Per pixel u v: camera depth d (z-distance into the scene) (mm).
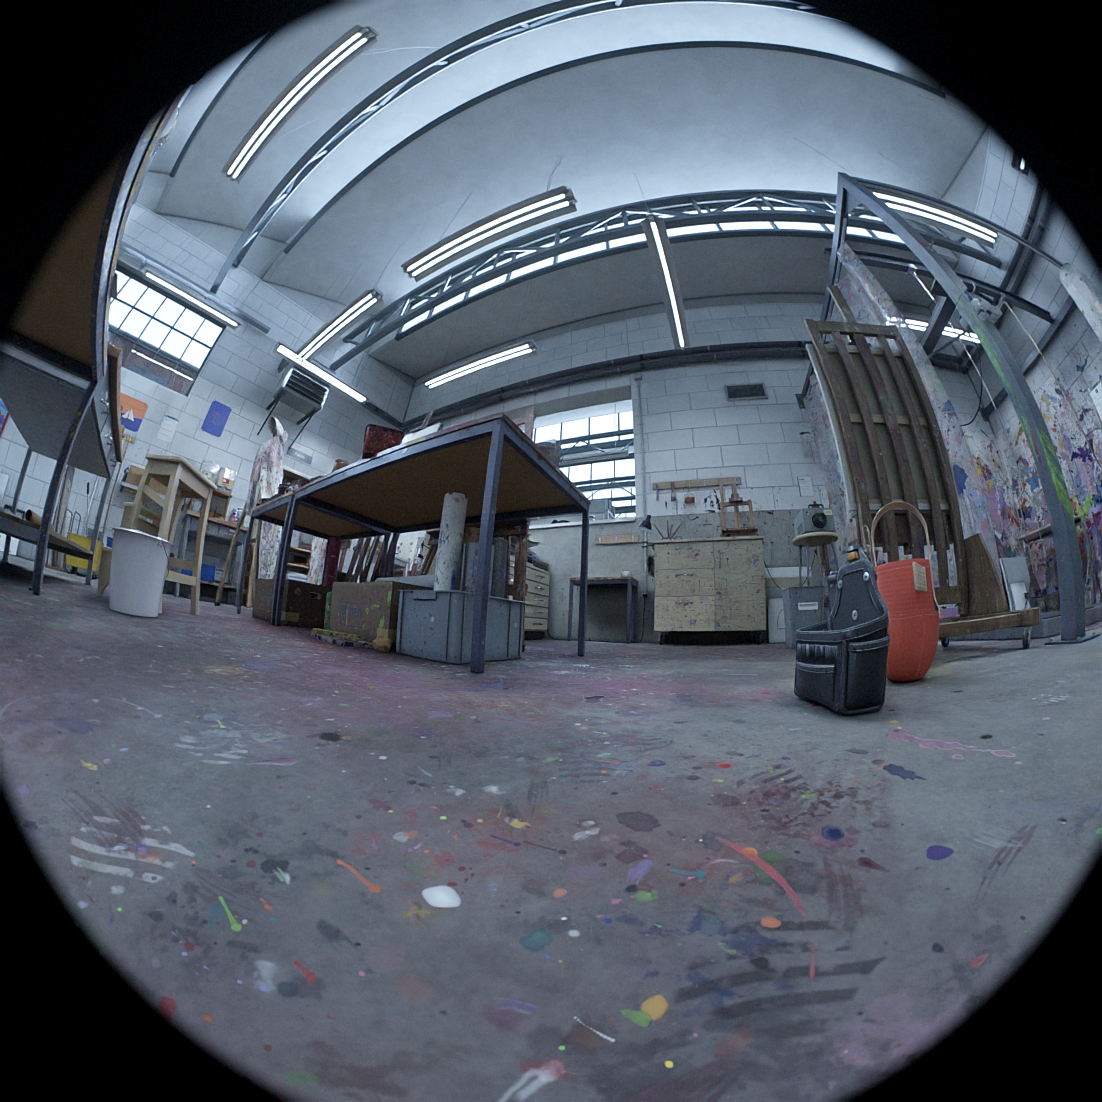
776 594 2739
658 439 3559
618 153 1871
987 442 1842
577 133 1583
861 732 278
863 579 418
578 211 2898
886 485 931
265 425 3120
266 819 111
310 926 56
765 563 2915
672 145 1664
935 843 69
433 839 147
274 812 120
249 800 119
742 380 3283
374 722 340
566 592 3644
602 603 3470
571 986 56
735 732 365
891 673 488
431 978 52
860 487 977
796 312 3101
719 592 2598
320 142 789
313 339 2631
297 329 3235
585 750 328
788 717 399
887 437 965
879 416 971
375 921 73
